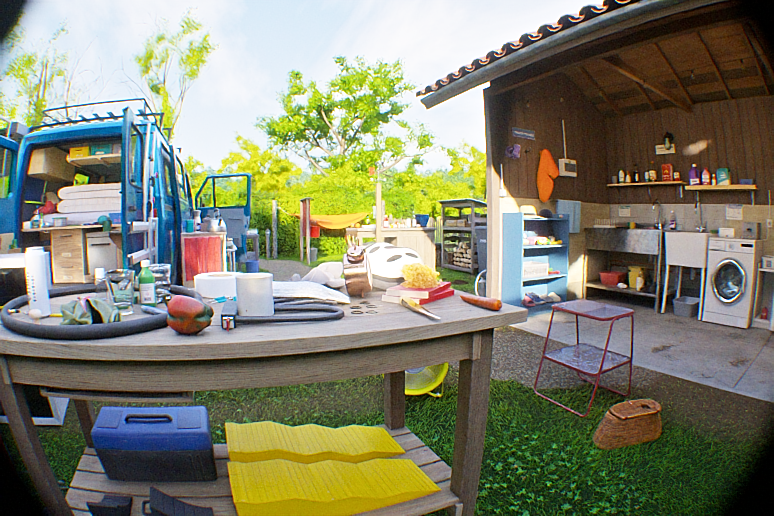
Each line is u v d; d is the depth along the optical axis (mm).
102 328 592
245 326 776
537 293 4338
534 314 3958
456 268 7779
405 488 965
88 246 2941
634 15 1654
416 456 1200
